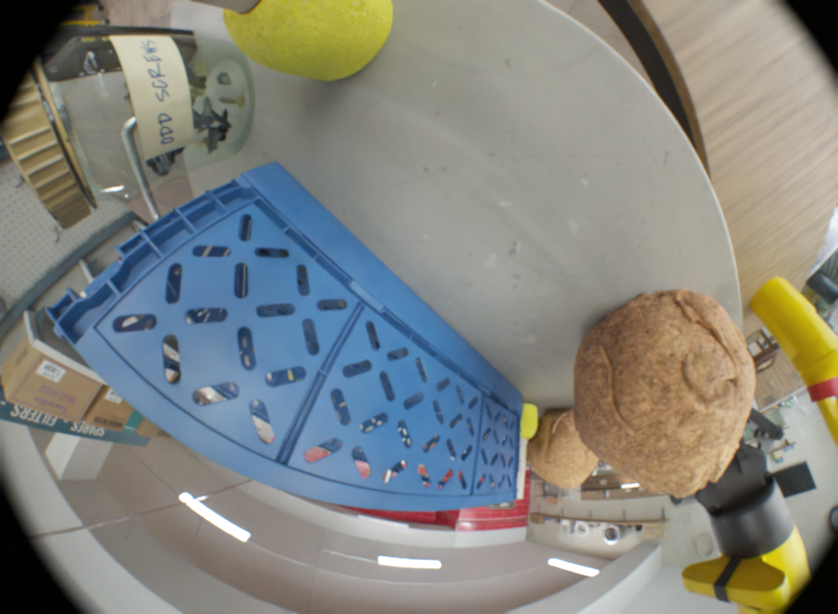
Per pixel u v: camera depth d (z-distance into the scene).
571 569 1.426
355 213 0.104
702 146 0.060
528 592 1.102
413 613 0.784
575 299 0.113
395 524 3.030
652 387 0.050
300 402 0.062
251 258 0.064
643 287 0.090
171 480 0.936
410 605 0.919
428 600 1.049
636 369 0.058
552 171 0.068
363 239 0.116
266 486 2.494
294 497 2.630
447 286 0.130
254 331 0.058
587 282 0.102
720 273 0.057
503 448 0.154
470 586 1.404
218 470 2.126
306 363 0.070
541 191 0.076
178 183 0.095
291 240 0.082
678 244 0.063
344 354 0.085
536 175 0.071
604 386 0.074
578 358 0.108
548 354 0.160
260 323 0.061
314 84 0.052
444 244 0.108
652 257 0.076
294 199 0.087
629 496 1.991
